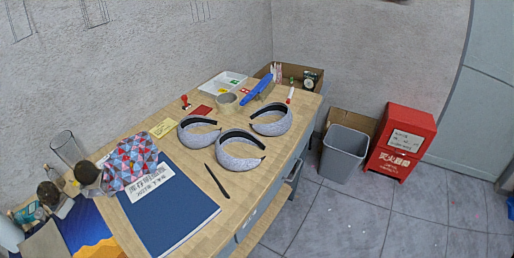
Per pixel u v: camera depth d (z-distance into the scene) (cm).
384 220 80.4
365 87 113.6
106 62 58.3
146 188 44.0
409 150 85.8
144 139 63.1
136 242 32.5
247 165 46.3
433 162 94.4
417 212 72.2
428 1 60.7
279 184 54.8
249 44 123.4
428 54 72.9
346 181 111.8
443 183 76.7
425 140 75.6
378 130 112.8
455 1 46.4
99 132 61.0
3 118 32.6
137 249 31.0
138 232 33.1
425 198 76.9
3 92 32.0
